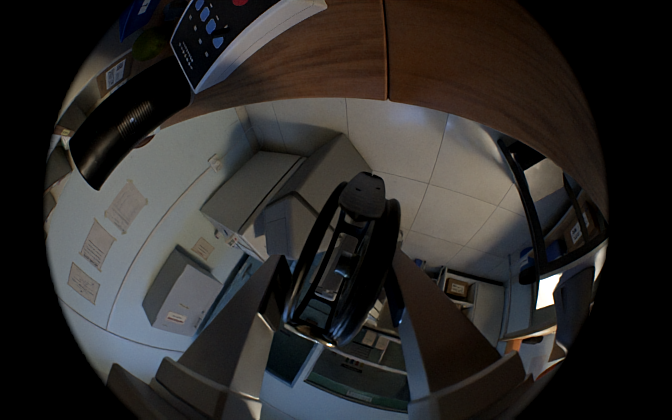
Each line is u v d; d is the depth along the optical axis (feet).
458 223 3.897
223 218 3.540
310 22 0.250
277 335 9.837
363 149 3.775
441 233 4.492
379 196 0.227
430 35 0.183
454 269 5.446
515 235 2.937
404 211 4.611
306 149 4.552
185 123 2.865
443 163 3.032
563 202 1.323
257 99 0.494
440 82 0.252
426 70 0.249
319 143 4.205
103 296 1.164
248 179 4.322
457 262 5.063
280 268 0.230
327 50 0.301
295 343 9.411
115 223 1.748
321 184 2.942
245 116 4.354
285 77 0.398
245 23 0.186
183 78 0.456
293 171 4.230
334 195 0.226
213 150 3.842
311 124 3.855
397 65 0.271
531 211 1.044
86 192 0.943
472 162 2.631
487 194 2.857
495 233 3.356
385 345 5.149
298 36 0.288
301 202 2.611
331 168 3.165
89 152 0.168
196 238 3.963
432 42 0.193
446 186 3.369
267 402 4.017
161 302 2.379
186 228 3.620
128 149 0.389
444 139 2.669
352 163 3.597
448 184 3.304
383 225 0.205
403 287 0.164
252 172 4.503
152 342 2.273
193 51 0.256
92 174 0.213
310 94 0.417
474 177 2.813
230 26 0.193
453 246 4.609
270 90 0.450
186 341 3.554
